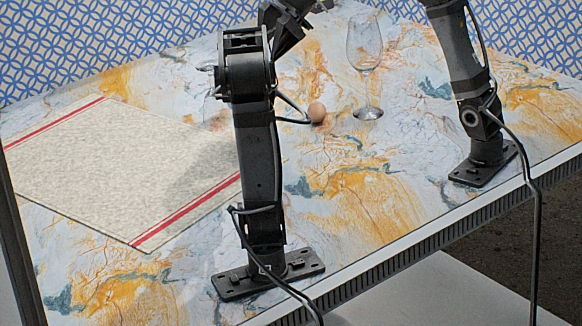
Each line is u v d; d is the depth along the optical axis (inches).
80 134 88.64
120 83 97.99
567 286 123.15
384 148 82.38
